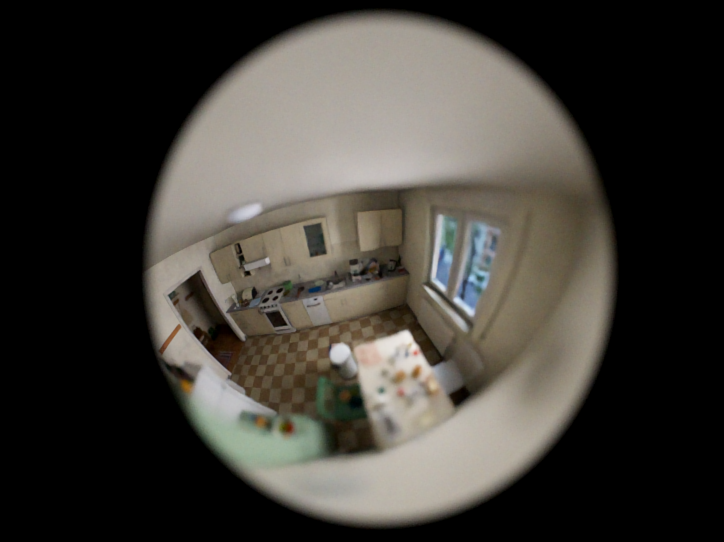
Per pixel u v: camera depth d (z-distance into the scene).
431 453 0.212
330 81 0.085
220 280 1.622
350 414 0.987
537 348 0.304
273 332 2.371
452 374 1.283
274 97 0.072
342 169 0.625
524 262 0.646
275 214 1.944
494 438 0.095
